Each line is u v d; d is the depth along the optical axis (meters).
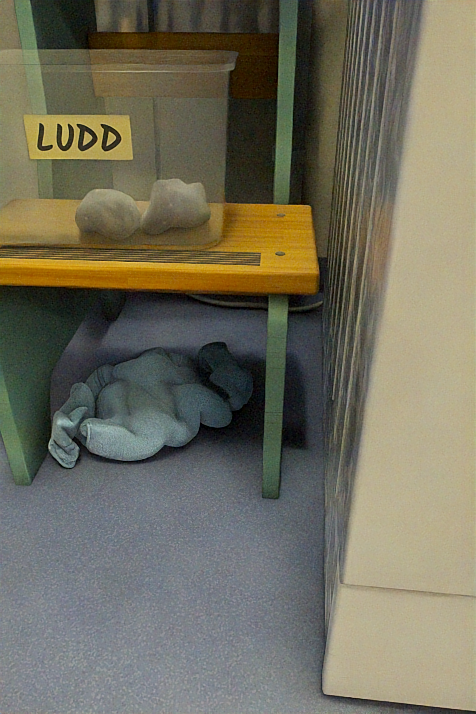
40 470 0.584
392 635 0.342
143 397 0.602
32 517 0.531
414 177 0.203
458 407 0.251
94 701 0.393
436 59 0.184
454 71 0.185
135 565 0.487
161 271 0.438
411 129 0.196
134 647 0.426
